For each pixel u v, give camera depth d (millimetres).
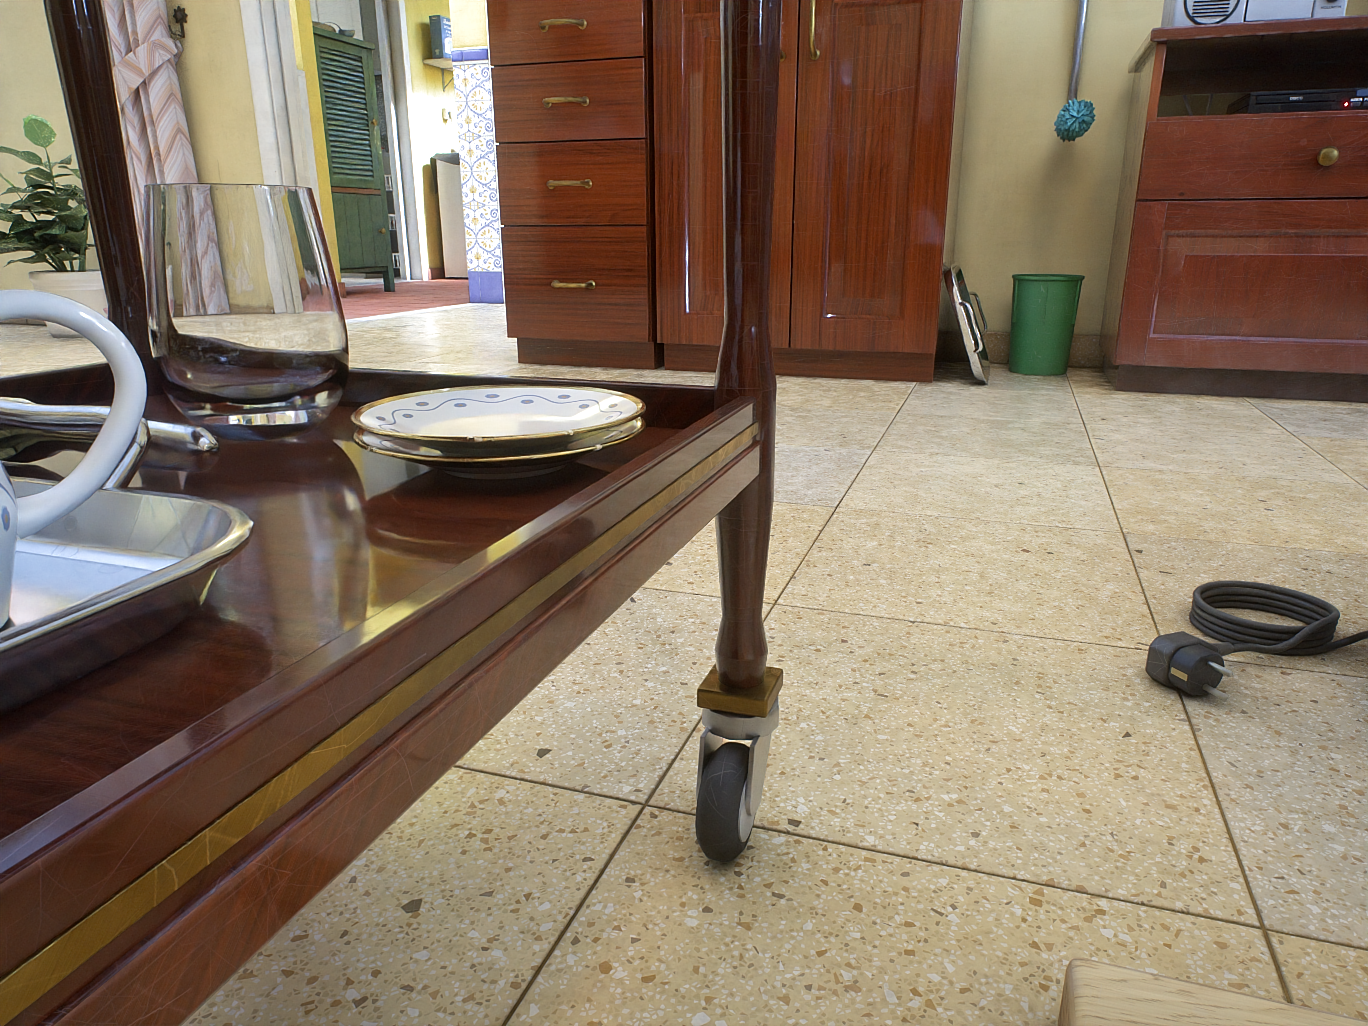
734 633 489
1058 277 2126
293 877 160
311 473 391
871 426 1639
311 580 271
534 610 242
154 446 370
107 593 203
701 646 772
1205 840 526
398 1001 417
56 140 3186
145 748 183
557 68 2128
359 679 176
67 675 204
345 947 448
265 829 155
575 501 272
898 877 496
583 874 499
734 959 440
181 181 2956
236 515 259
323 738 167
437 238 6672
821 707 673
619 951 445
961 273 2303
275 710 156
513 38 2140
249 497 356
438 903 477
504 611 225
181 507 274
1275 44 1778
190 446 362
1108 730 641
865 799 564
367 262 5084
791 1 1931
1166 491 1228
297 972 433
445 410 430
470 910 472
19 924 116
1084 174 2232
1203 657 674
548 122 2171
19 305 224
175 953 137
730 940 452
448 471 387
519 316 2340
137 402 245
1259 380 1904
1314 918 466
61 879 121
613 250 2211
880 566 955
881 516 1122
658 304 2214
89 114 527
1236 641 768
